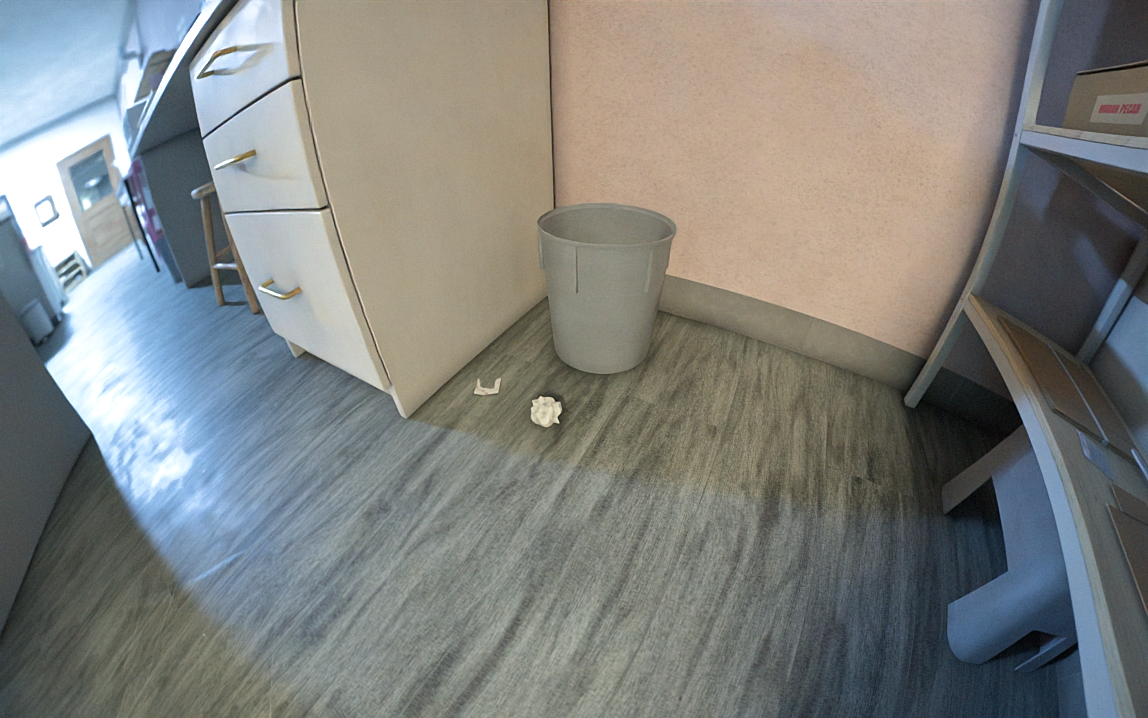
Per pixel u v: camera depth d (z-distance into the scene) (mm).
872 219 534
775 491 533
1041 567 197
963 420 607
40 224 1851
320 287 498
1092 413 198
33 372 388
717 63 502
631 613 418
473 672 367
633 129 664
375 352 553
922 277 533
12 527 258
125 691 222
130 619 315
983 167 335
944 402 630
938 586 370
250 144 371
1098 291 247
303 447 613
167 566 407
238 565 436
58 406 483
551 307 708
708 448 601
